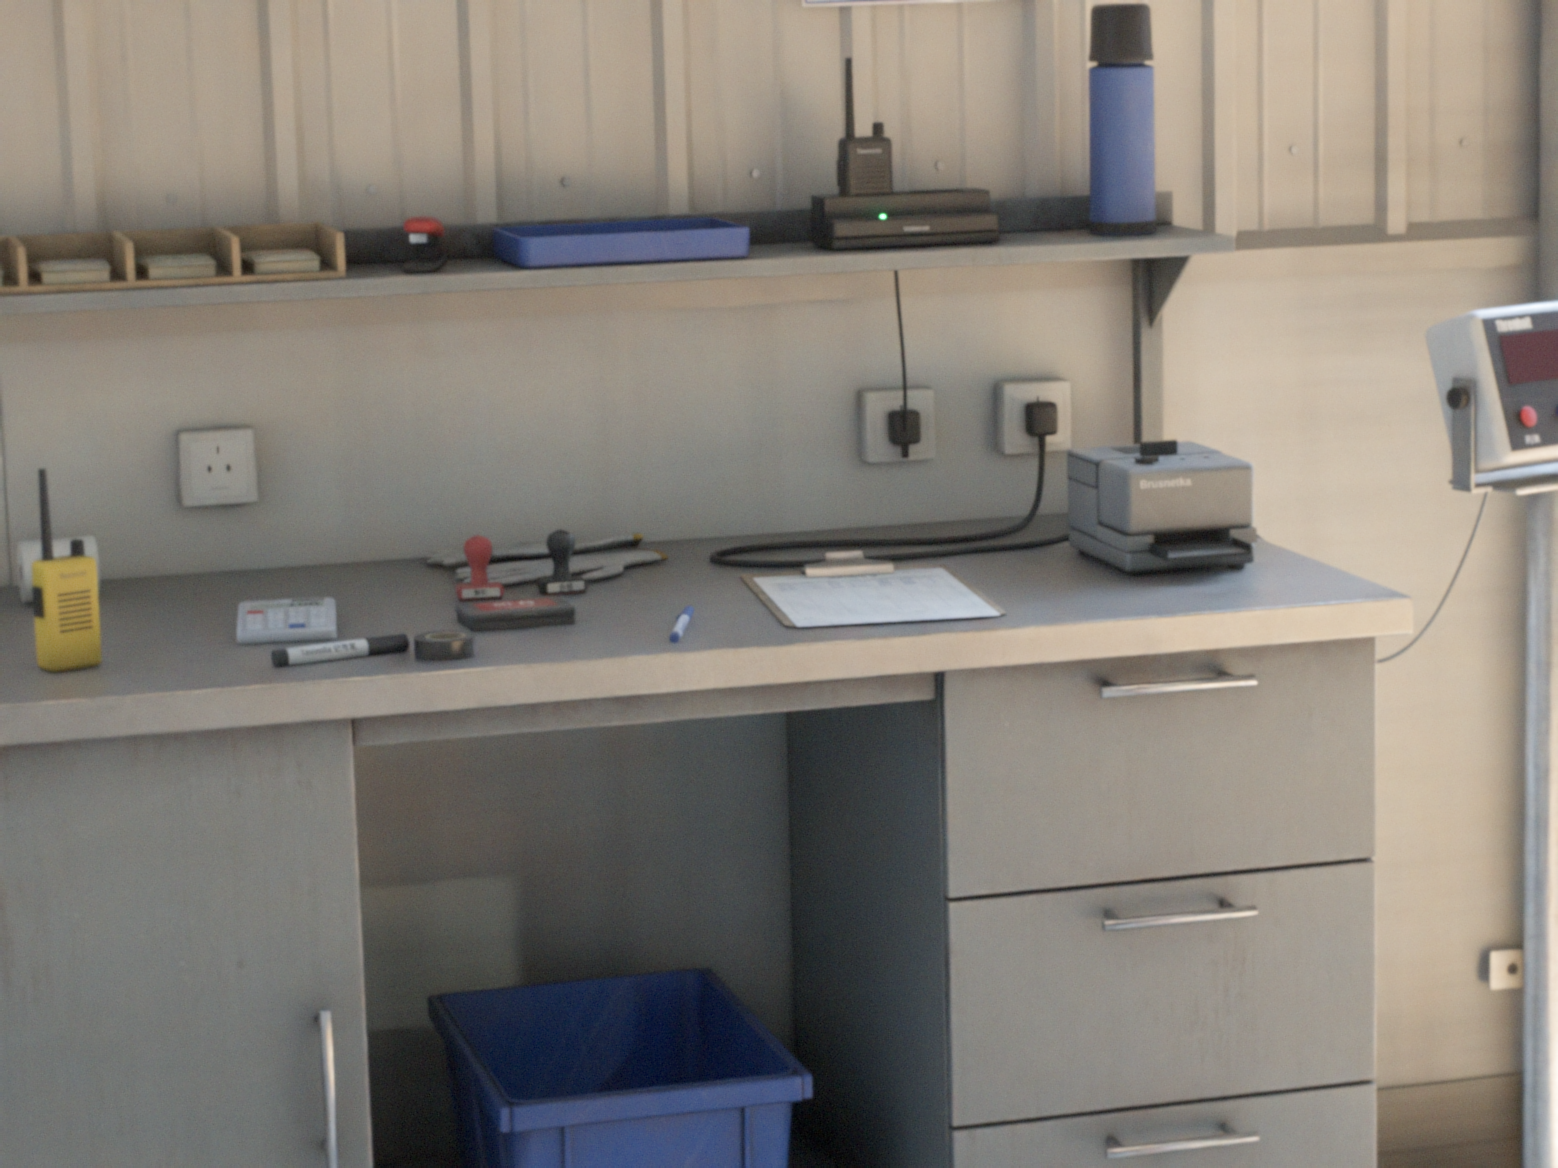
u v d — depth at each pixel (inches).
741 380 169.32
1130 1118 152.01
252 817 140.24
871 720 157.11
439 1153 171.41
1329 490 177.97
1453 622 180.85
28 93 159.44
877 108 169.50
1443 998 184.01
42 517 140.61
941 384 171.91
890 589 153.82
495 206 165.02
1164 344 174.53
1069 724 148.50
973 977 149.16
